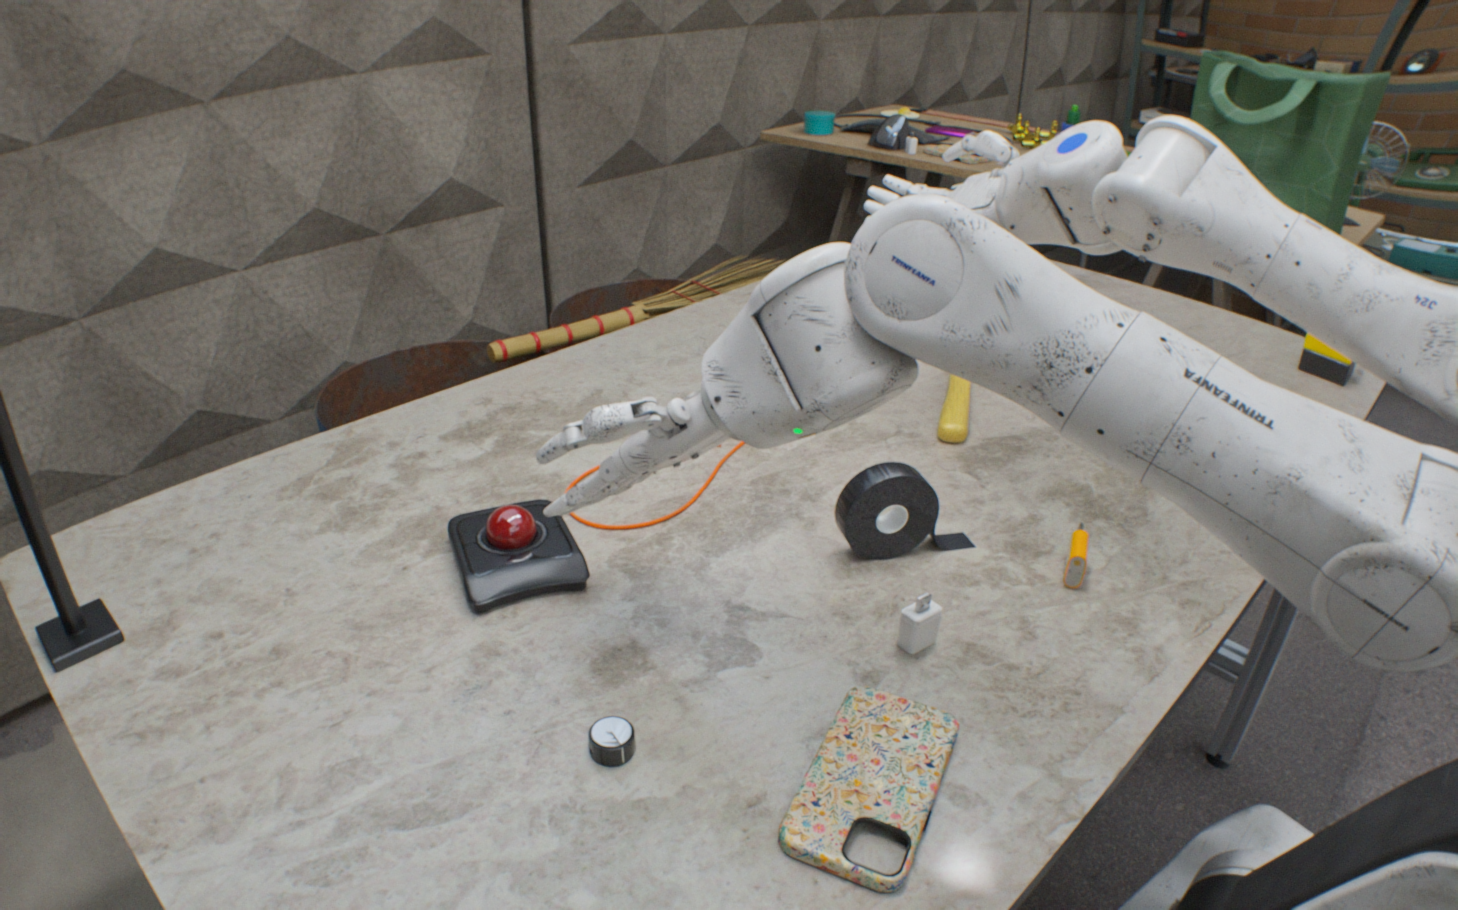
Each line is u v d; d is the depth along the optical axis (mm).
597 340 1237
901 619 701
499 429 1023
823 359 551
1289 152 1601
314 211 1686
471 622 743
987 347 499
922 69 2888
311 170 1658
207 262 1600
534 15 1887
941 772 595
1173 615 742
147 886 1383
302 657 710
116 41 1321
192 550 831
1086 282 1421
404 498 903
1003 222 863
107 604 765
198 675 692
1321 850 734
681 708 660
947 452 971
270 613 755
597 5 1963
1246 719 1492
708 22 2212
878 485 766
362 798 595
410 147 1784
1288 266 657
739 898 532
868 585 779
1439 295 601
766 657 704
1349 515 415
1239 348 1212
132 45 1341
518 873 548
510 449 985
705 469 946
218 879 541
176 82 1434
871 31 2653
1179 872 1014
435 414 1055
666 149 2287
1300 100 1460
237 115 1540
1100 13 3653
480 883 542
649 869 549
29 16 1236
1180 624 732
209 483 931
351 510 885
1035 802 587
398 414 1056
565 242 2176
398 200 1820
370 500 900
